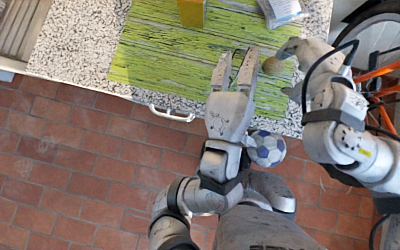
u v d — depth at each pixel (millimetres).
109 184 1298
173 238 314
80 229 1251
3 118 1344
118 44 508
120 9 524
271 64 461
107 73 497
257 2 525
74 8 522
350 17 903
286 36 522
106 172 1308
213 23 523
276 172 1334
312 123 277
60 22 515
